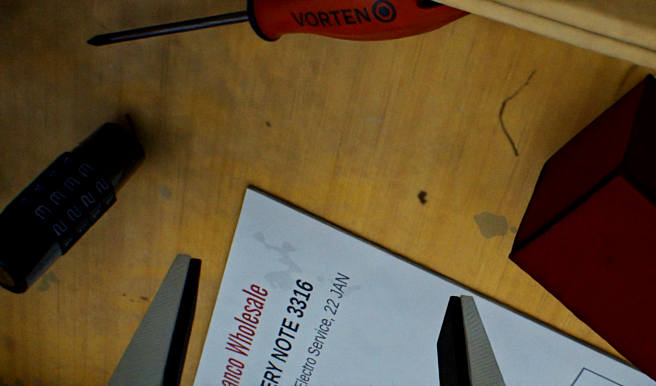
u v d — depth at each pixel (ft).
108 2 1.231
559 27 0.568
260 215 1.363
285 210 1.345
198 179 1.365
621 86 1.109
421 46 1.148
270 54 1.212
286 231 1.368
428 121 1.207
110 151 1.289
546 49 1.108
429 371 1.455
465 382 0.626
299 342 1.495
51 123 1.378
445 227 1.297
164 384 0.583
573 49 1.099
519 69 1.131
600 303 1.075
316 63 1.201
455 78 1.161
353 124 1.240
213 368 1.587
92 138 1.296
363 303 1.410
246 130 1.292
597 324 1.094
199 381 1.617
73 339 1.654
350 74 1.197
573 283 1.070
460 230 1.293
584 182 1.029
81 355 1.674
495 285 1.333
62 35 1.281
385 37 1.071
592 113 1.139
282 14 1.093
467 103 1.177
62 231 1.238
